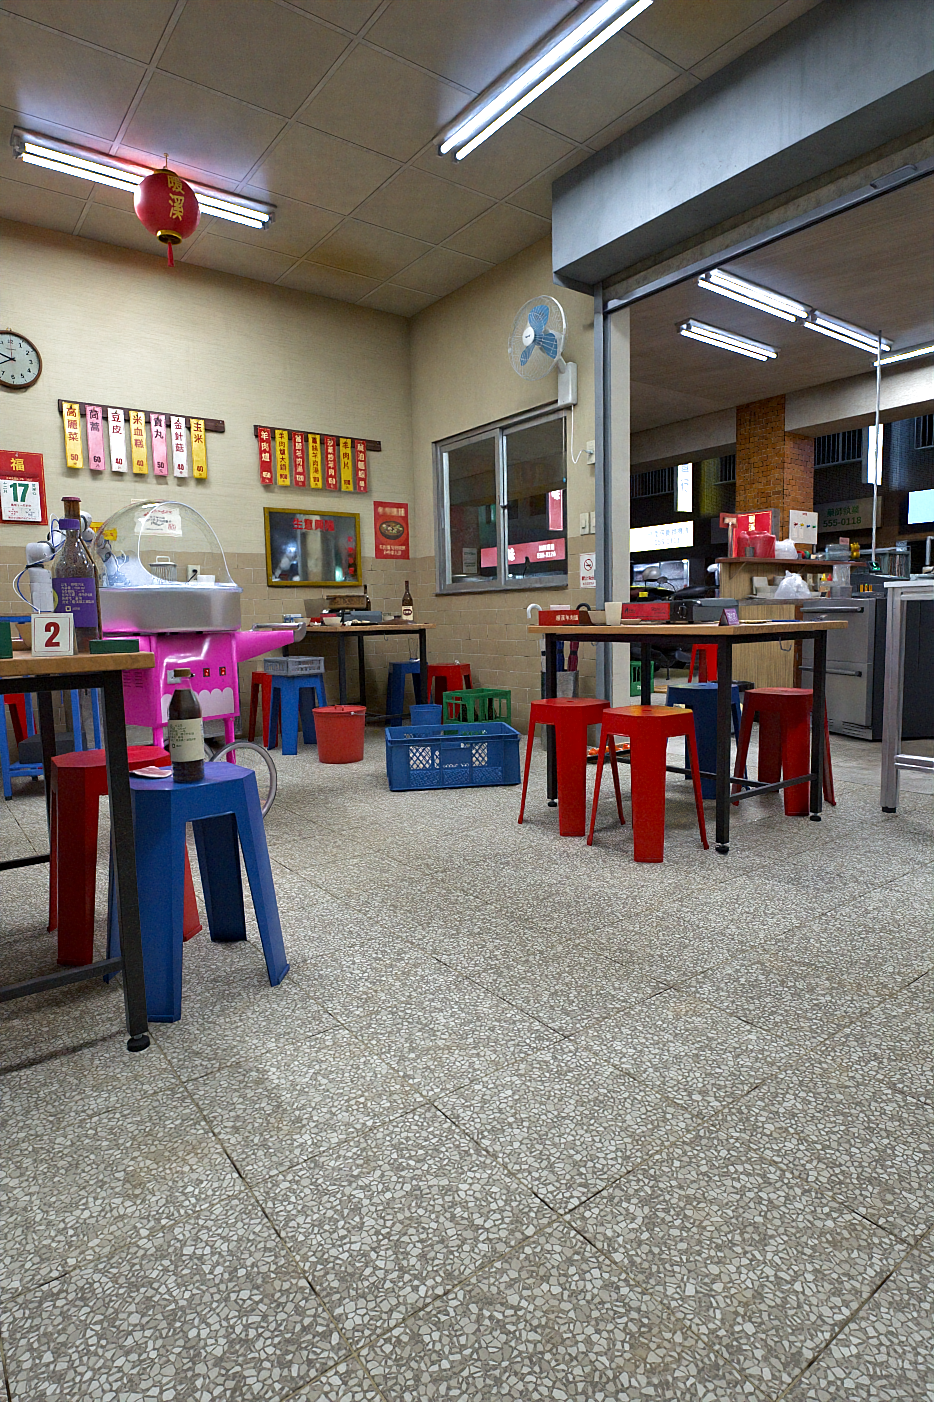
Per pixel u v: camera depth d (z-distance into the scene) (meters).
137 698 2.653
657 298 5.426
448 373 5.347
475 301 5.048
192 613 2.595
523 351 4.387
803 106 2.860
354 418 5.470
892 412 7.261
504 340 4.851
